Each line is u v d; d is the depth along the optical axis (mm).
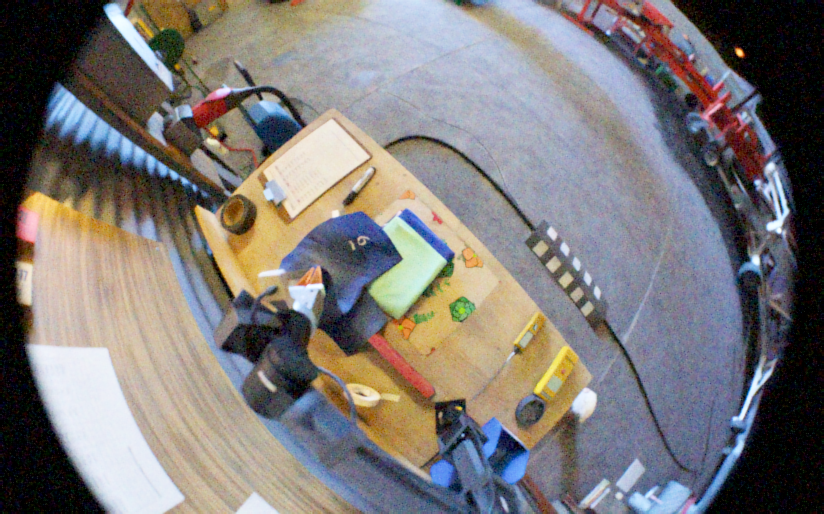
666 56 1314
